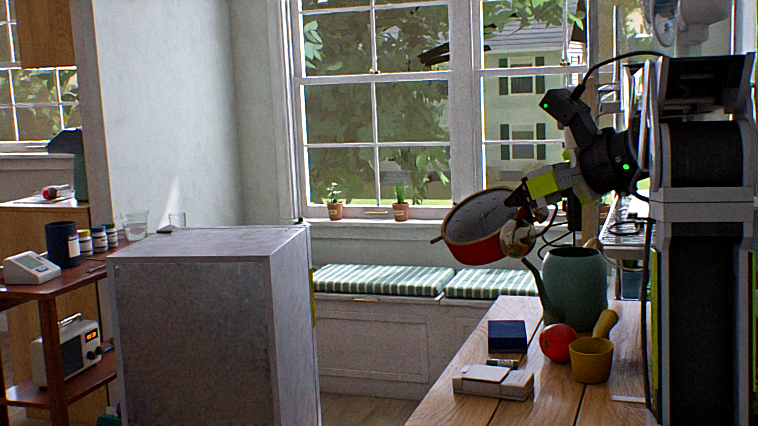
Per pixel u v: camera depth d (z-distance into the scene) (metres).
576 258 1.507
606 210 3.517
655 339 0.612
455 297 3.338
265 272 2.320
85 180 3.307
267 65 3.945
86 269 2.679
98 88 3.088
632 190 0.660
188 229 2.760
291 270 2.525
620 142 0.899
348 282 3.484
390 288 3.416
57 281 2.536
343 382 3.559
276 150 3.984
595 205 2.000
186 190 3.631
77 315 2.741
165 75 3.475
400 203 3.825
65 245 2.691
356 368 3.528
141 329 2.410
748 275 0.597
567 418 1.158
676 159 0.588
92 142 3.135
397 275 3.551
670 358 0.640
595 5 1.954
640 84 0.690
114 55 3.158
